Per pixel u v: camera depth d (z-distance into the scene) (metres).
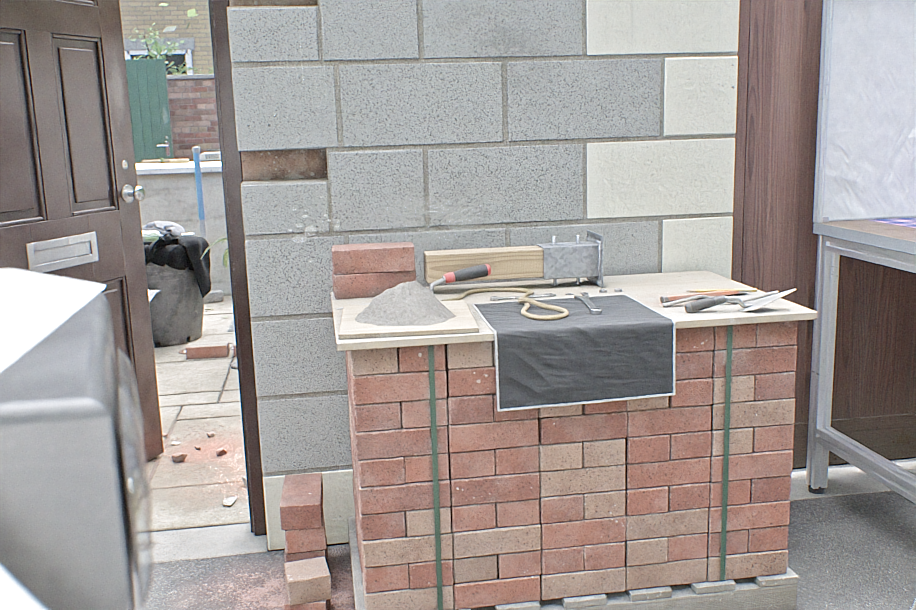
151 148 11.500
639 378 2.022
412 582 2.065
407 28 2.410
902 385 3.002
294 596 2.198
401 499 2.023
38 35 2.774
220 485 3.121
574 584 2.129
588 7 2.474
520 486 2.061
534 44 2.471
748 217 2.807
